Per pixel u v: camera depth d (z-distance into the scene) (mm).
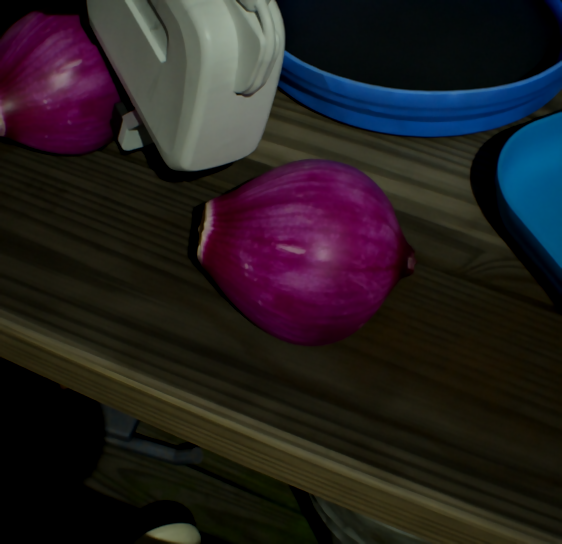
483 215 477
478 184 489
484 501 389
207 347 434
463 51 539
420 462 400
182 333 438
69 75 465
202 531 983
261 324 422
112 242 469
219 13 375
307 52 540
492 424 410
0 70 467
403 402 417
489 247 465
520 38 548
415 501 391
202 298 449
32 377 1090
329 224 397
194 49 377
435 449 404
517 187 482
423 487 394
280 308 406
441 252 464
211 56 375
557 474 396
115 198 485
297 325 410
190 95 389
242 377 425
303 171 411
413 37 544
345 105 495
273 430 410
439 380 423
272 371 427
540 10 565
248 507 999
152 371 427
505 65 534
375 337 436
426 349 432
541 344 433
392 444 405
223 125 403
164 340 436
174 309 446
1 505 998
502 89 478
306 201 401
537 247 435
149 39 406
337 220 398
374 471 398
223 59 378
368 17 555
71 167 498
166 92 405
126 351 433
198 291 452
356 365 428
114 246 467
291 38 548
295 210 400
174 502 1002
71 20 472
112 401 442
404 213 478
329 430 410
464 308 445
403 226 473
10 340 447
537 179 486
